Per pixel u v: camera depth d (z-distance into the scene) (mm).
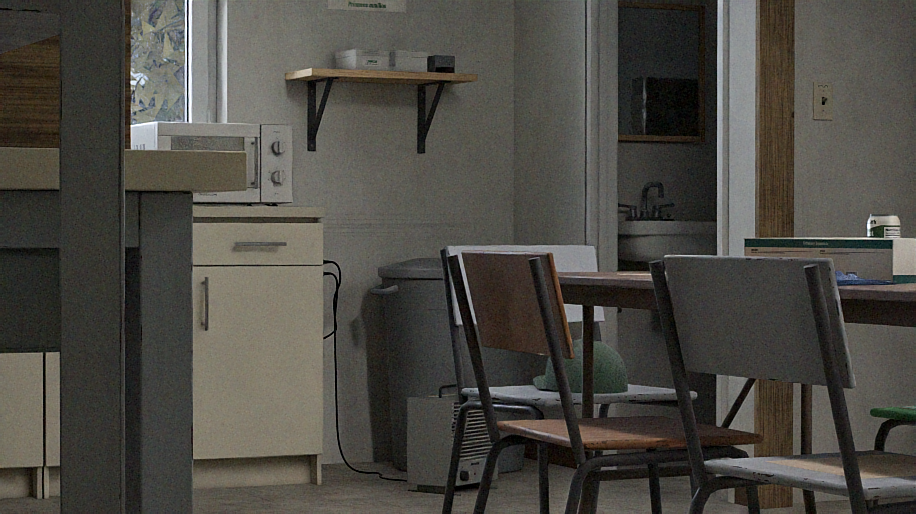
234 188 1862
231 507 6293
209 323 6664
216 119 7387
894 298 3232
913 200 6578
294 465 6875
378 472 7158
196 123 6777
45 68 1815
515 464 7231
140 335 1860
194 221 6660
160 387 1867
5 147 1778
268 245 6699
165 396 1869
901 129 6555
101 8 1146
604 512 6199
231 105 7298
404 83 7533
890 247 3553
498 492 6666
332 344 7467
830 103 6436
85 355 1145
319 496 6558
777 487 6295
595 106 7213
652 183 7855
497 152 7728
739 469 3275
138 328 1861
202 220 6671
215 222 6817
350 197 7488
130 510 1887
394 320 7205
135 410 1871
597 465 3683
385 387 7554
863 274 3608
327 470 7262
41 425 6443
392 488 6764
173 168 1838
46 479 6472
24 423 6421
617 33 7253
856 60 6481
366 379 7523
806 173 6409
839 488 3056
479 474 6693
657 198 8013
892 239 3549
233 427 6702
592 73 7207
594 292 4164
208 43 7370
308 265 6823
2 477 6475
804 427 4525
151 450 1864
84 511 1145
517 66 7724
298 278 6788
